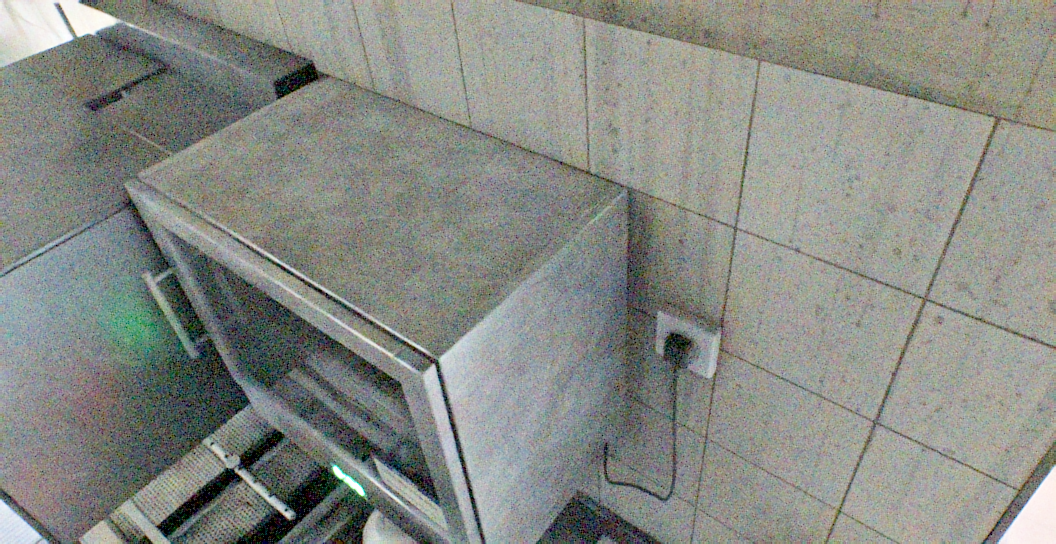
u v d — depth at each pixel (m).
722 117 0.721
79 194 1.018
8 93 1.281
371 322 0.738
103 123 1.170
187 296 1.098
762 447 0.989
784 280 0.792
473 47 0.895
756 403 0.943
